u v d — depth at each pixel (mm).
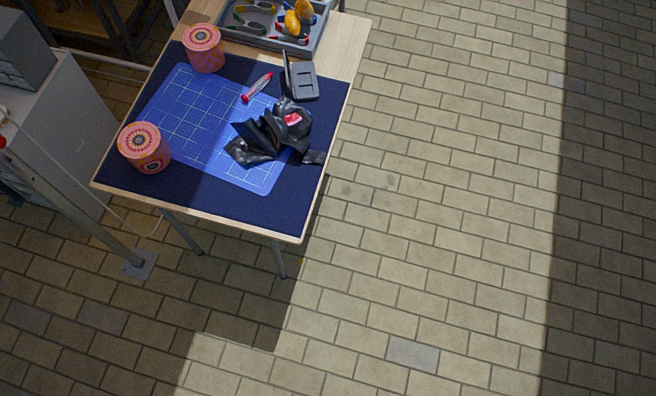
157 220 1902
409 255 1860
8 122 1335
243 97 1285
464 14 2413
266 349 1699
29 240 1854
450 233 1903
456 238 1894
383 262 1845
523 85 2226
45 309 1743
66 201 1251
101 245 1853
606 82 2251
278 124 1205
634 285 1823
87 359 1670
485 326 1749
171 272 1813
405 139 2089
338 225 1908
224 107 1299
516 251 1876
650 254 1879
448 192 1981
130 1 2174
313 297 1781
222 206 1175
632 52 2342
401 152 2061
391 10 2413
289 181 1209
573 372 1682
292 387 1647
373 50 2300
